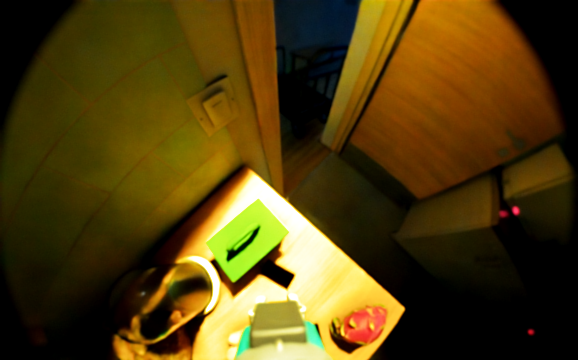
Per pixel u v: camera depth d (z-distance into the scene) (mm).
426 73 434
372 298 272
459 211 575
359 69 681
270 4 115
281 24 1208
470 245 483
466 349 681
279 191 817
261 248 252
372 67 614
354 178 1391
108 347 192
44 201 64
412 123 687
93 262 159
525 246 237
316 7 1195
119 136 118
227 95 203
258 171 496
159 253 305
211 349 232
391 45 456
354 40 551
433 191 864
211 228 329
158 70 106
